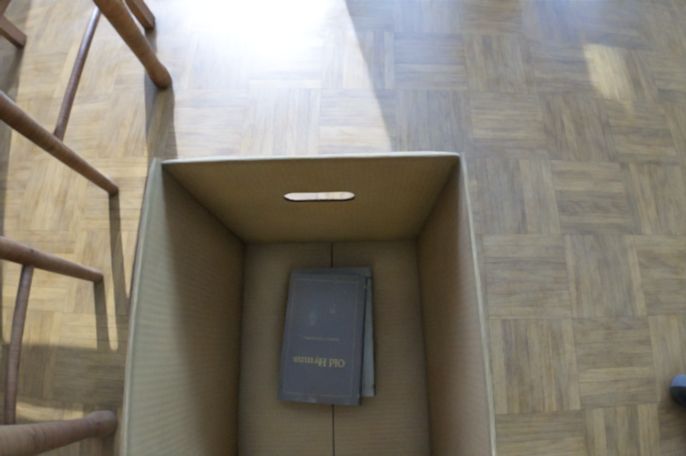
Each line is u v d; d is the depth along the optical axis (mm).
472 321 371
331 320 611
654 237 728
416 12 876
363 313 616
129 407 317
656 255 718
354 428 617
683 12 921
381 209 545
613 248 720
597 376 651
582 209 742
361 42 846
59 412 611
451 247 447
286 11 870
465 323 396
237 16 864
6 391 454
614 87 831
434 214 540
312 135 776
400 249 705
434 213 539
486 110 801
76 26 859
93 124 777
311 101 799
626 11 906
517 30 869
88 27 633
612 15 898
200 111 788
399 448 609
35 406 611
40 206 721
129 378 322
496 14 882
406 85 815
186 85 806
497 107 804
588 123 800
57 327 654
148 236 367
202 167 404
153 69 751
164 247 399
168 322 400
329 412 623
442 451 519
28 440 406
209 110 789
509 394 641
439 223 509
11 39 804
